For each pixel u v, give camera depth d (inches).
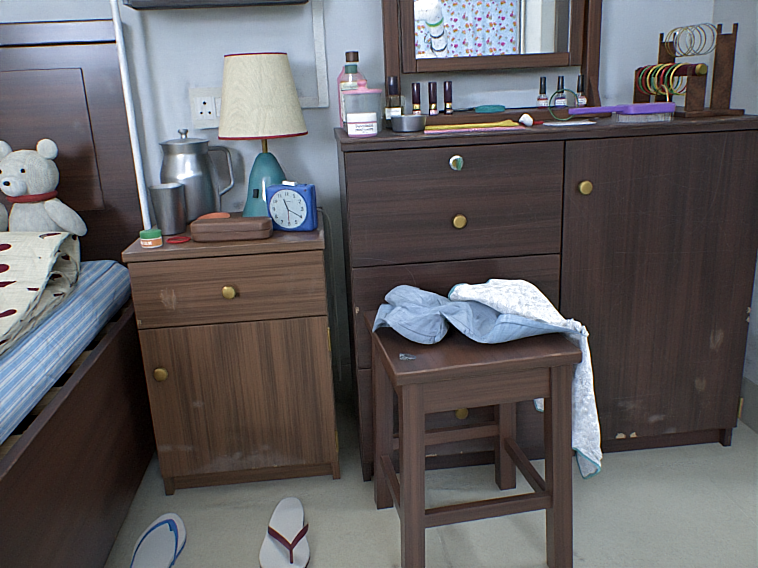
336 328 65.97
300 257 51.75
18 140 60.00
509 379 41.74
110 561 49.41
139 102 62.12
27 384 39.22
